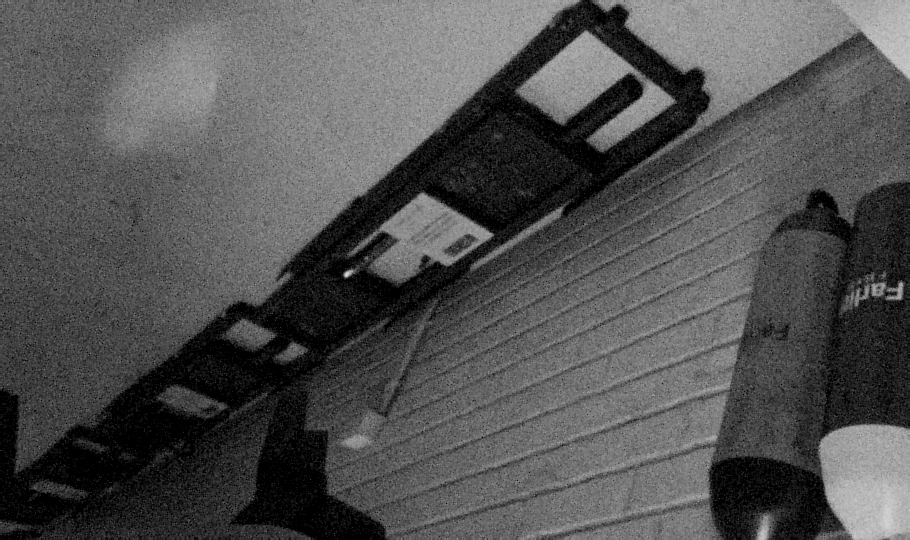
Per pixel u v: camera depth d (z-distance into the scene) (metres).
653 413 1.447
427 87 1.950
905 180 1.063
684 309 1.563
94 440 4.023
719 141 1.850
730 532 0.953
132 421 3.845
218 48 1.953
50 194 2.550
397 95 1.986
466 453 1.893
